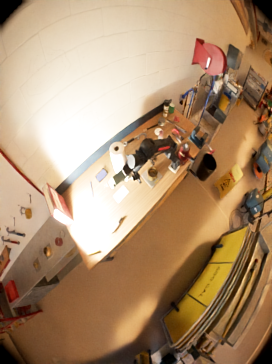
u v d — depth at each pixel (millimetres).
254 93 3296
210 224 1825
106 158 1231
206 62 1061
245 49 2191
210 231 1780
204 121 2727
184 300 1277
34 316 993
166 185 1112
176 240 1763
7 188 524
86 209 1032
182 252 1687
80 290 1449
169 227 1843
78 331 1124
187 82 1487
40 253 934
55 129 700
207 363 354
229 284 867
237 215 1843
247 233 1078
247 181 2120
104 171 1160
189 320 847
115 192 1092
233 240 1261
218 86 2023
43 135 643
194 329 695
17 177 580
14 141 462
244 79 3385
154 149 650
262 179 2138
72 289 1440
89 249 905
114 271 1602
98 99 826
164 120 1370
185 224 1850
